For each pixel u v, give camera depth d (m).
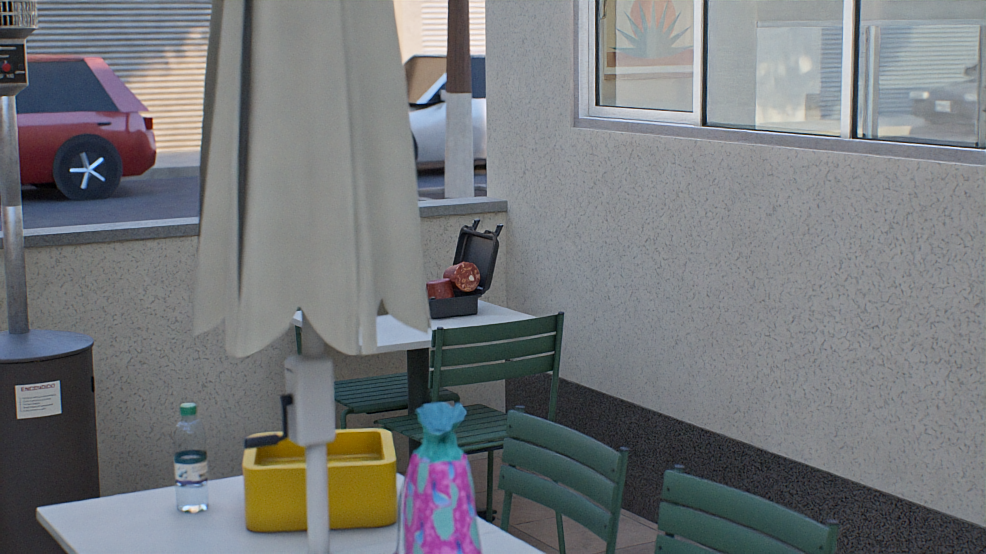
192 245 5.600
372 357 6.015
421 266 2.788
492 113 6.243
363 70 2.705
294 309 2.669
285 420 2.822
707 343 5.134
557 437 3.551
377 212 2.736
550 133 5.872
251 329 2.638
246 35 2.686
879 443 4.464
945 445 4.239
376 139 2.728
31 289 5.339
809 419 4.721
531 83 5.960
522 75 6.013
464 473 2.706
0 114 4.675
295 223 2.657
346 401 5.409
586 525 3.414
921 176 4.229
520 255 6.148
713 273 5.072
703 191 5.080
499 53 6.152
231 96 2.718
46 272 5.357
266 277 2.641
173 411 5.648
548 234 5.949
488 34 6.214
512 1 6.030
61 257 5.375
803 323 4.706
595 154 5.617
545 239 5.972
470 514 2.693
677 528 3.156
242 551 2.948
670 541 3.168
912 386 4.329
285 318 2.667
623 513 5.590
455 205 6.087
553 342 4.943
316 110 2.631
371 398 5.448
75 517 3.166
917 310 4.286
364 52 2.705
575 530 5.408
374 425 6.058
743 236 4.920
